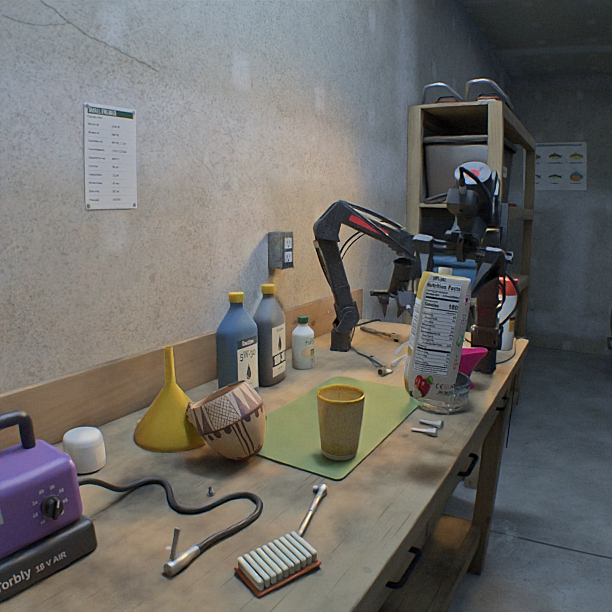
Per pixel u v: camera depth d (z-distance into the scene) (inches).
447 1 103.91
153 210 40.64
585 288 176.30
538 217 182.01
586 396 135.17
